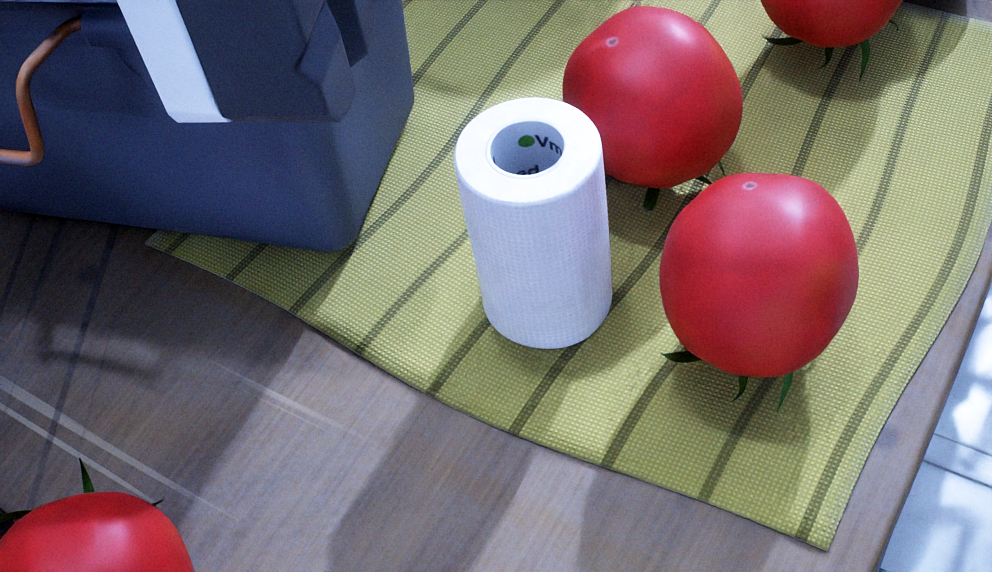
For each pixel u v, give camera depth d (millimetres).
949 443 1267
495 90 479
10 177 446
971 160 425
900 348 380
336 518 370
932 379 373
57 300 442
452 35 502
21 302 443
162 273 443
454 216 440
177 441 396
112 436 400
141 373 415
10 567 307
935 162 426
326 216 411
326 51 94
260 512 375
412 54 498
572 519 360
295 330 418
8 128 418
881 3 421
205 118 98
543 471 372
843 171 430
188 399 406
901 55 463
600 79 388
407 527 366
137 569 311
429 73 489
